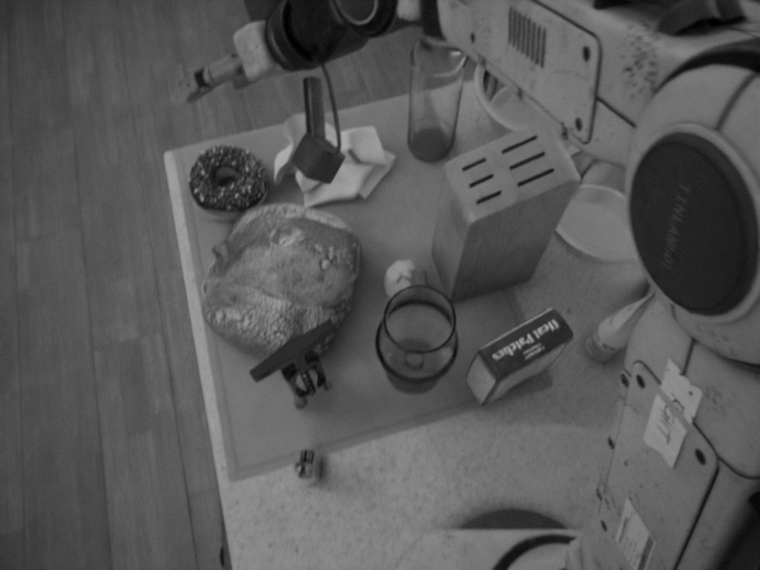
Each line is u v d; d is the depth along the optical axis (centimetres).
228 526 61.8
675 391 16.1
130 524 146.4
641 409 18.1
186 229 76.9
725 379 13.9
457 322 71.0
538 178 55.0
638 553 20.8
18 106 203.6
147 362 164.2
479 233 57.1
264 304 62.7
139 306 171.4
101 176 191.0
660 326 16.0
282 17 36.5
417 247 75.5
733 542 16.6
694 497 16.4
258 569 59.9
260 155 81.8
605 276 73.6
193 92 45.0
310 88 38.2
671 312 13.9
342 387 67.8
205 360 69.3
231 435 65.5
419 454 64.6
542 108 20.7
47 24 220.4
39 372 163.2
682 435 16.2
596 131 17.5
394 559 60.2
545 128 55.6
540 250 65.3
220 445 65.2
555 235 71.4
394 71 209.3
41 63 212.1
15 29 219.4
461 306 71.9
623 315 60.0
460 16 26.0
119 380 162.0
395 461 64.3
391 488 63.1
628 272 73.8
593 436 65.3
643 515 19.8
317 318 64.3
